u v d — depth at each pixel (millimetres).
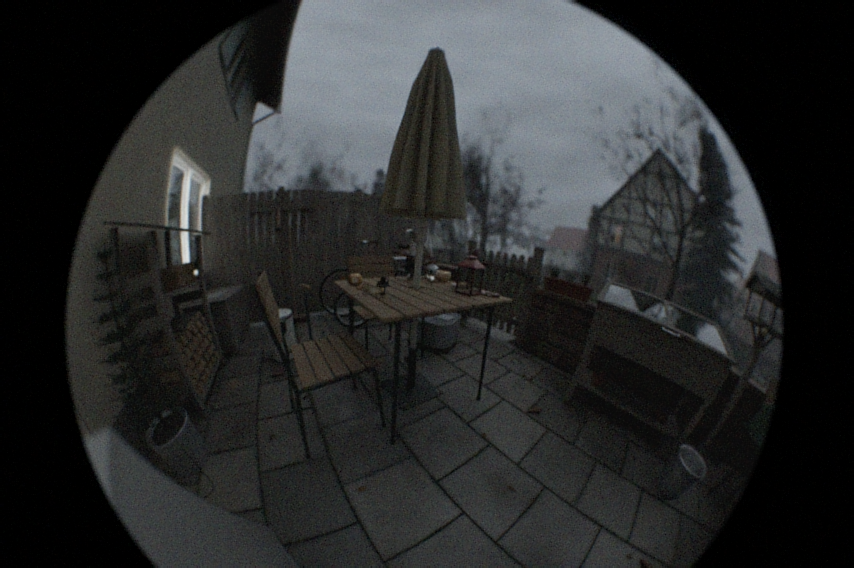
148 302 461
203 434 689
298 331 2178
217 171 1459
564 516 555
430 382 1536
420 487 773
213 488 454
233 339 1482
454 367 1774
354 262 1648
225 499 444
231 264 1818
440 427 1140
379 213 1008
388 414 1207
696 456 343
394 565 424
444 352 1974
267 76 1197
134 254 393
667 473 447
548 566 356
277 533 424
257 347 1726
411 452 967
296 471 732
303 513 550
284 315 1470
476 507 675
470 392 1464
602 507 527
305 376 784
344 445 945
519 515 613
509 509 649
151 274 415
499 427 1143
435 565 433
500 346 2223
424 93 651
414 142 754
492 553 465
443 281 1403
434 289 1159
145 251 508
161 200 544
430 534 561
